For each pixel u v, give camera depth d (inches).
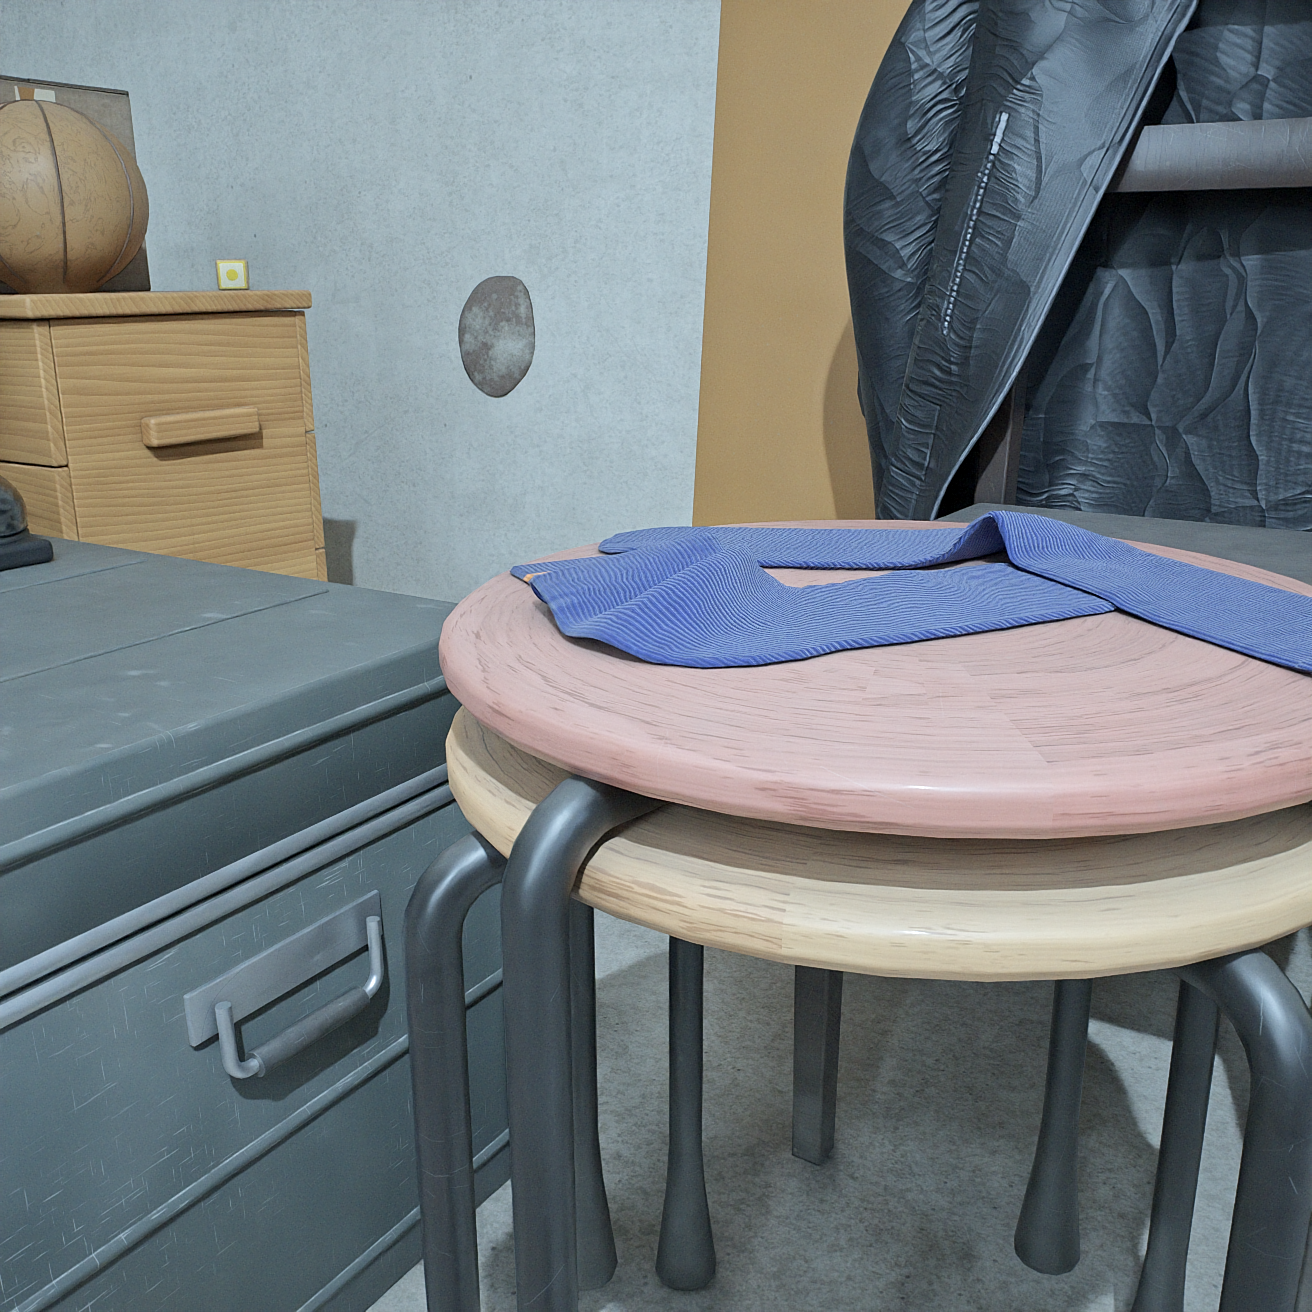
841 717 15.04
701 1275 32.72
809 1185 36.55
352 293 78.13
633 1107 40.09
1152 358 43.88
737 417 62.09
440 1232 19.41
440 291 74.39
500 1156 36.20
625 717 15.10
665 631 17.47
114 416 49.36
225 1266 27.65
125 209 49.60
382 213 75.26
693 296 65.57
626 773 14.80
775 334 60.38
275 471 56.59
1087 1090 40.69
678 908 14.88
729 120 60.04
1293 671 16.64
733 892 14.72
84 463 48.57
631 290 67.46
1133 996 46.00
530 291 70.96
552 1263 16.53
